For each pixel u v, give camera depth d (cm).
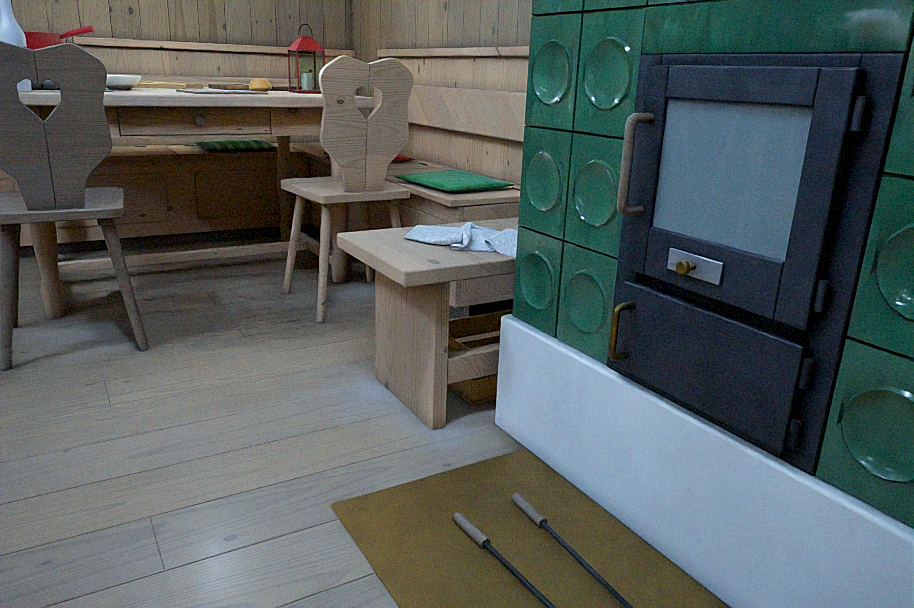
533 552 131.6
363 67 227.0
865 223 93.0
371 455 163.3
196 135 250.3
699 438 120.6
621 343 134.0
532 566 127.9
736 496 115.3
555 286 153.5
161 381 197.3
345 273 294.0
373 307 265.1
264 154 349.9
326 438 170.1
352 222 320.9
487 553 130.9
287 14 380.2
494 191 257.0
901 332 91.4
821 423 102.2
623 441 137.7
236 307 259.7
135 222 330.4
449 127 306.4
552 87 147.1
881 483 96.4
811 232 97.2
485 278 252.4
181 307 257.7
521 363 165.3
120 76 249.8
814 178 95.8
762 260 104.5
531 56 150.5
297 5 381.6
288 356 217.5
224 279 293.1
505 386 172.7
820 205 95.6
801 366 102.4
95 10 335.2
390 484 152.2
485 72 285.0
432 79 323.1
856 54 91.2
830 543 101.7
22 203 203.7
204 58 363.3
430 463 160.9
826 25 94.3
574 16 137.3
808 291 98.7
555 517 142.3
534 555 130.8
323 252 243.0
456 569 126.4
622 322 133.0
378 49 373.7
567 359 149.8
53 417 175.4
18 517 136.8
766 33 102.0
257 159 351.8
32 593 117.6
